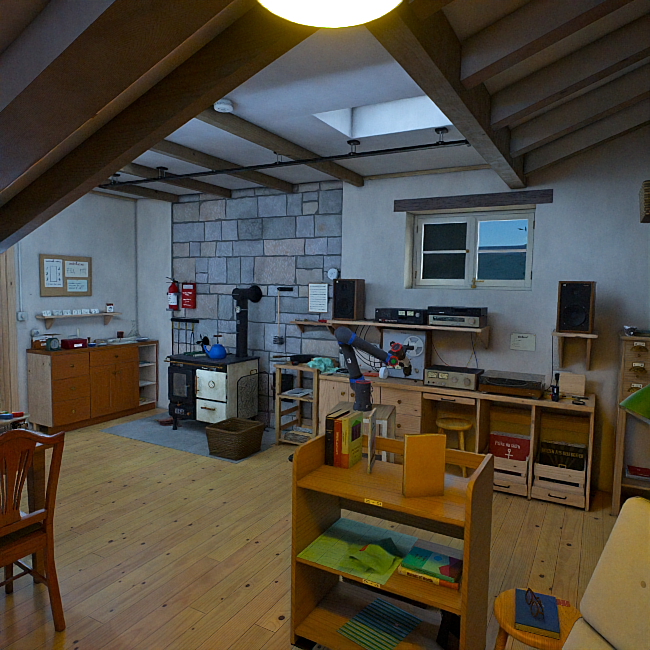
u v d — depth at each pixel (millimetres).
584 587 2634
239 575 2686
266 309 5367
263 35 1569
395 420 4185
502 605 1762
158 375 6214
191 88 1724
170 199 5774
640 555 1242
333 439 2140
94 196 5716
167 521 3279
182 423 5556
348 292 4499
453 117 2395
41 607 2394
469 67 2107
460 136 3415
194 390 5095
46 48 1368
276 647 2158
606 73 2488
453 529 2070
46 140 1691
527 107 2612
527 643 1604
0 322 4978
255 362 5247
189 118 1811
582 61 2473
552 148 3737
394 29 1585
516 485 3753
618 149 3716
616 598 1261
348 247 4841
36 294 5190
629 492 3818
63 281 5424
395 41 1663
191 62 1717
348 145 3683
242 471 4177
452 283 4606
